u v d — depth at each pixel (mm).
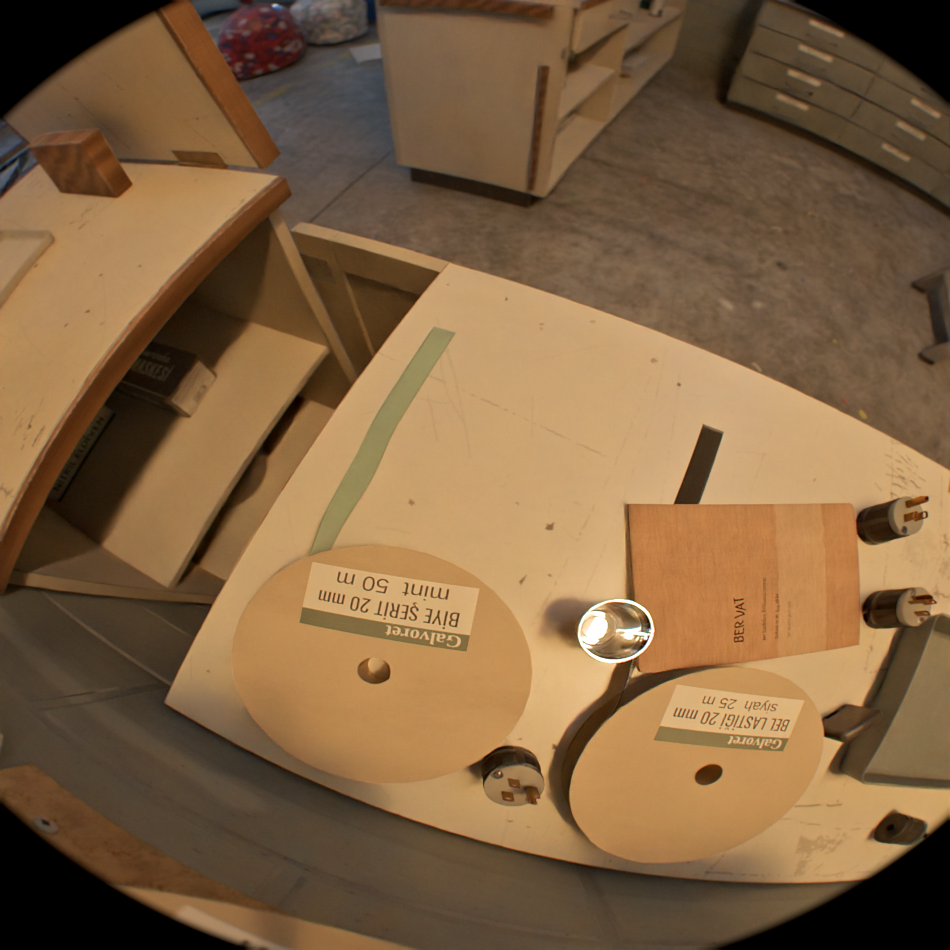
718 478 434
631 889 284
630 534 410
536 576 407
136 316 417
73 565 550
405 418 448
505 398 454
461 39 958
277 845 227
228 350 876
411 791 347
